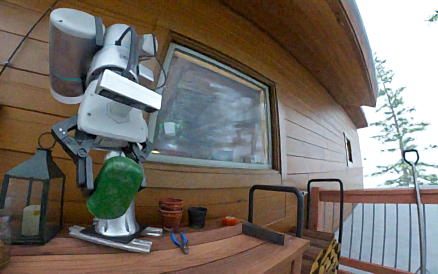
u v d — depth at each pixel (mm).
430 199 605
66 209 391
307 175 1544
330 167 2090
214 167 883
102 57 182
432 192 599
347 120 3871
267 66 1462
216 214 816
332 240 839
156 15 795
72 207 408
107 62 179
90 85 156
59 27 134
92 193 121
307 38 1502
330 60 1760
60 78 196
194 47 967
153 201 632
